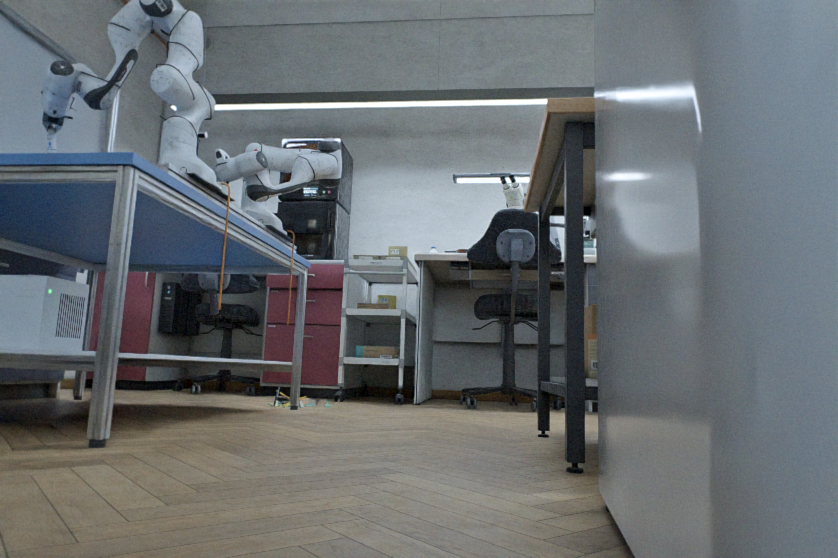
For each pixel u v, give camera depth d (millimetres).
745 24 354
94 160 1532
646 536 550
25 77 2709
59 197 1863
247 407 2945
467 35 5001
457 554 697
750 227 338
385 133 4949
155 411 2518
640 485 583
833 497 299
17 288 1830
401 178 4872
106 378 1447
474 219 4749
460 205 4780
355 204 4883
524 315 3697
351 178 4831
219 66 5225
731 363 339
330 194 4396
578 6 4901
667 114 471
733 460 333
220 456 1366
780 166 332
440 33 5032
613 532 821
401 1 5041
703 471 365
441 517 871
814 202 322
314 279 4075
